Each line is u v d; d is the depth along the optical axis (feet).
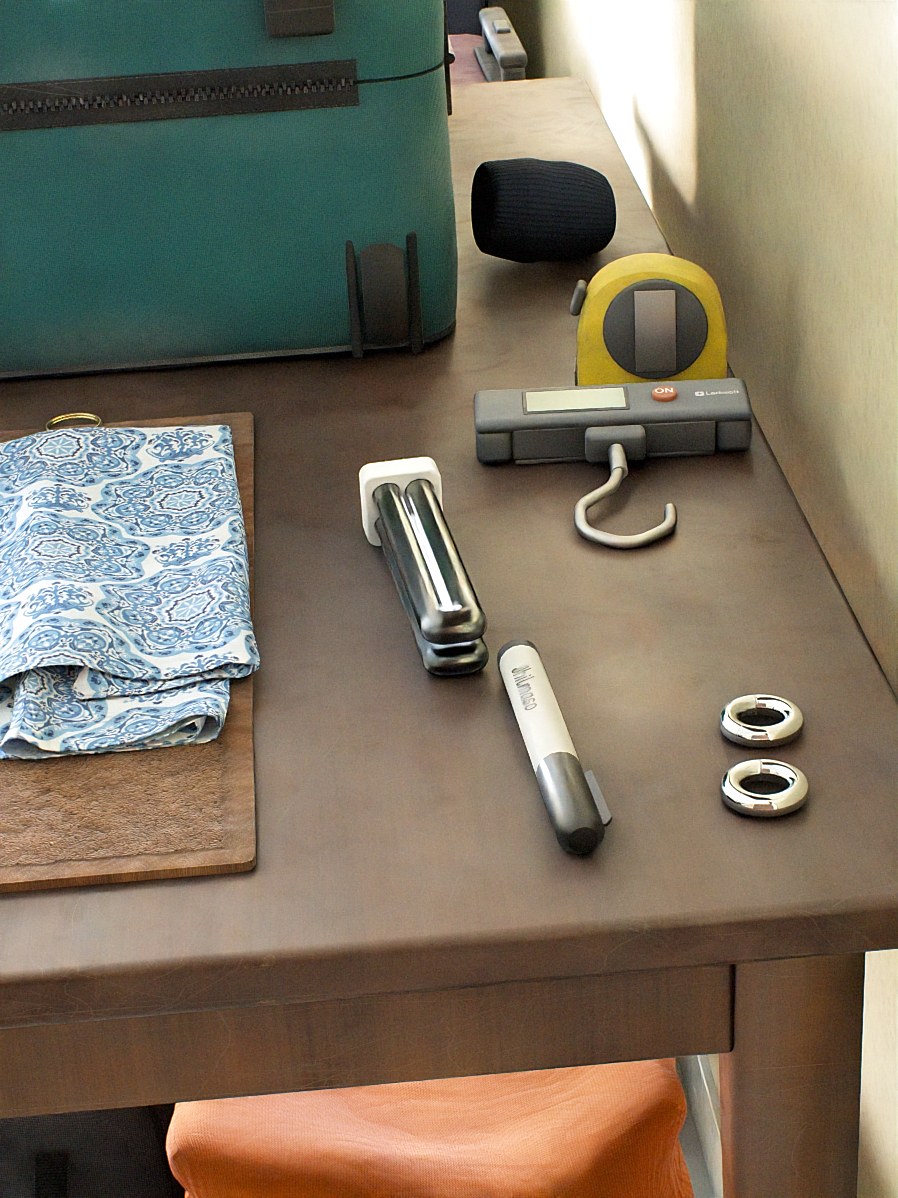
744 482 3.516
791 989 2.717
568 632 3.117
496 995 2.719
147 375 4.037
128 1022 2.695
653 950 2.535
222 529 3.337
